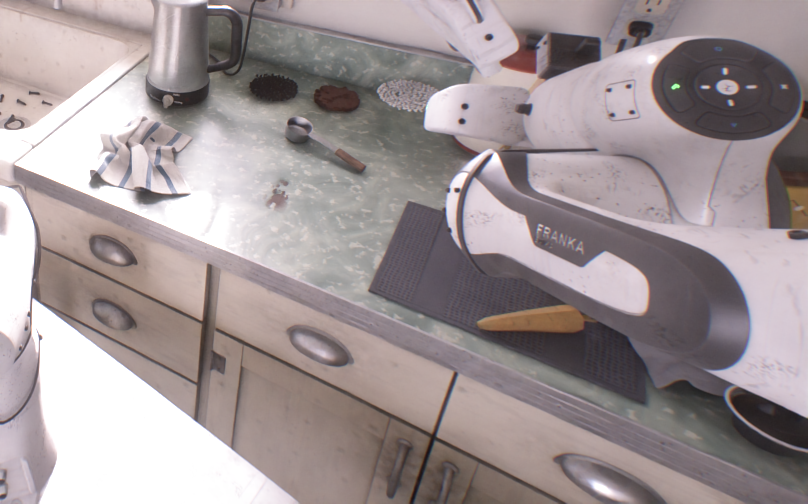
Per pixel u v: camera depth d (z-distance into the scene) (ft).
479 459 3.511
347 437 3.949
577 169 1.787
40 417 3.047
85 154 4.332
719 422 2.893
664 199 1.717
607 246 1.416
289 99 4.837
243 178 4.109
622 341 3.164
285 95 4.797
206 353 4.356
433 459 3.643
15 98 6.239
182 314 4.207
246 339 3.990
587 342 3.154
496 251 1.767
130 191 4.022
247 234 3.711
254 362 4.045
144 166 4.069
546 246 1.575
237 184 4.063
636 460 3.051
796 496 2.696
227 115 4.680
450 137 4.432
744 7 3.800
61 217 4.409
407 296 3.345
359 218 3.811
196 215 3.841
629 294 1.367
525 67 3.891
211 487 3.132
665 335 1.305
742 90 1.623
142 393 3.506
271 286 3.548
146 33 5.688
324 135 4.468
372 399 3.676
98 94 4.920
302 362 3.829
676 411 2.920
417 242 3.644
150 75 4.802
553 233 1.560
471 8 2.068
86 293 4.649
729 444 2.824
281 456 4.348
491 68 2.371
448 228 1.944
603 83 1.805
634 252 1.357
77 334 3.807
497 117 2.310
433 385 3.418
